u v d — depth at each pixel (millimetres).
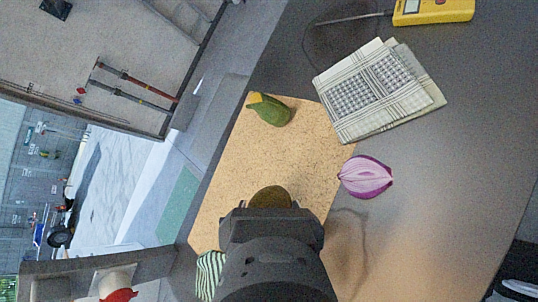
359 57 348
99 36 1706
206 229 492
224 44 2281
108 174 3752
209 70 2315
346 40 403
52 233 4247
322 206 337
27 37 1306
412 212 261
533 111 204
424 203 256
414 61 297
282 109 387
